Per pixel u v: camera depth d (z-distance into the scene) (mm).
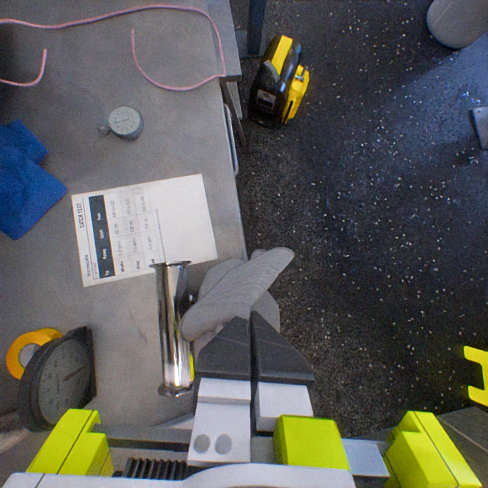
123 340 322
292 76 1113
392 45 1495
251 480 67
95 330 320
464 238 1365
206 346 115
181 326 173
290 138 1347
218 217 356
